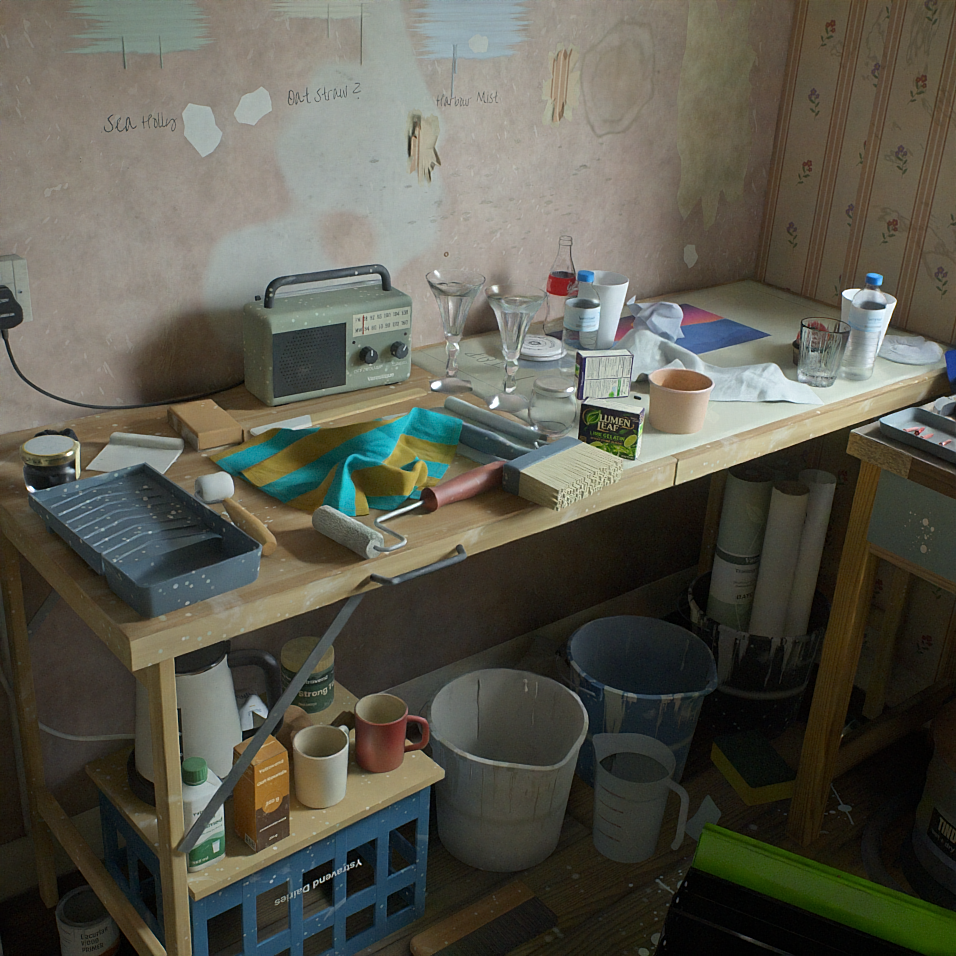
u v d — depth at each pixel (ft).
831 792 7.759
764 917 6.059
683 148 7.820
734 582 7.932
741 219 8.443
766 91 8.121
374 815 6.068
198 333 6.111
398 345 6.242
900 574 8.004
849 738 7.348
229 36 5.647
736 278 8.646
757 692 7.975
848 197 8.005
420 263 6.828
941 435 6.210
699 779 7.798
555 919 6.630
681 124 7.729
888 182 7.758
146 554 4.572
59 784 6.582
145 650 4.265
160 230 5.783
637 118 7.470
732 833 6.222
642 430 6.066
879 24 7.556
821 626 7.900
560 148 7.167
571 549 8.595
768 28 7.910
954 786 6.656
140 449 5.498
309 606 4.670
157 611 4.294
